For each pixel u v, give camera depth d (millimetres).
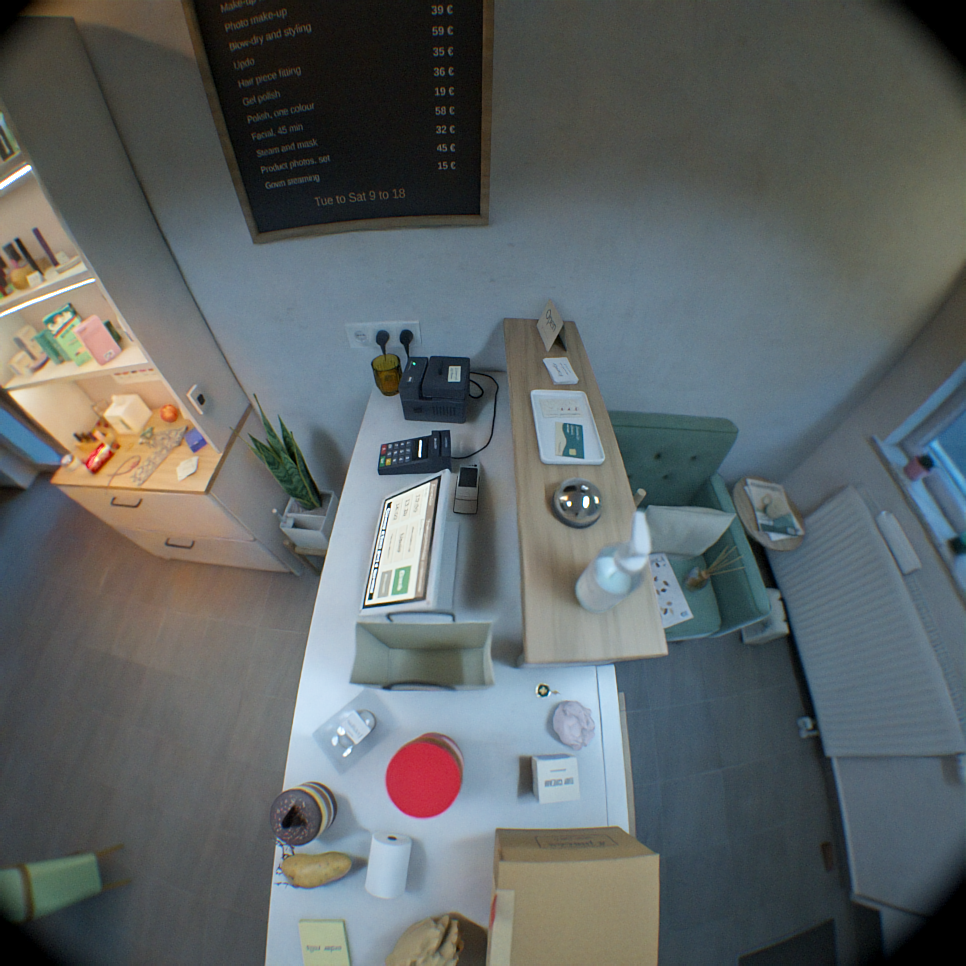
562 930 249
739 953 592
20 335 729
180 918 666
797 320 823
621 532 529
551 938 244
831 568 1076
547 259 787
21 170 319
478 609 643
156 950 561
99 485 956
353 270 817
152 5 283
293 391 1157
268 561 1408
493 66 459
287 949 284
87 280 535
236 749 1116
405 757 366
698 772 1058
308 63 433
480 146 580
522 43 423
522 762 483
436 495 628
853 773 821
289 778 453
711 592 1121
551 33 404
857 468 1066
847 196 519
